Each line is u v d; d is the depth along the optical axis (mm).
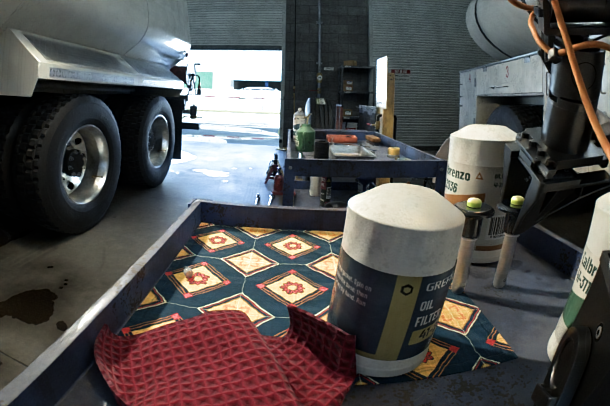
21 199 1700
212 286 326
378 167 989
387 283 183
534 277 264
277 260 392
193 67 5116
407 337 174
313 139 1473
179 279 336
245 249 425
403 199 205
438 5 6019
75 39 2320
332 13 6420
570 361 53
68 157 2088
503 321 208
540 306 208
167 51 3888
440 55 5990
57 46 2007
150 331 230
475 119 3114
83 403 143
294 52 6449
